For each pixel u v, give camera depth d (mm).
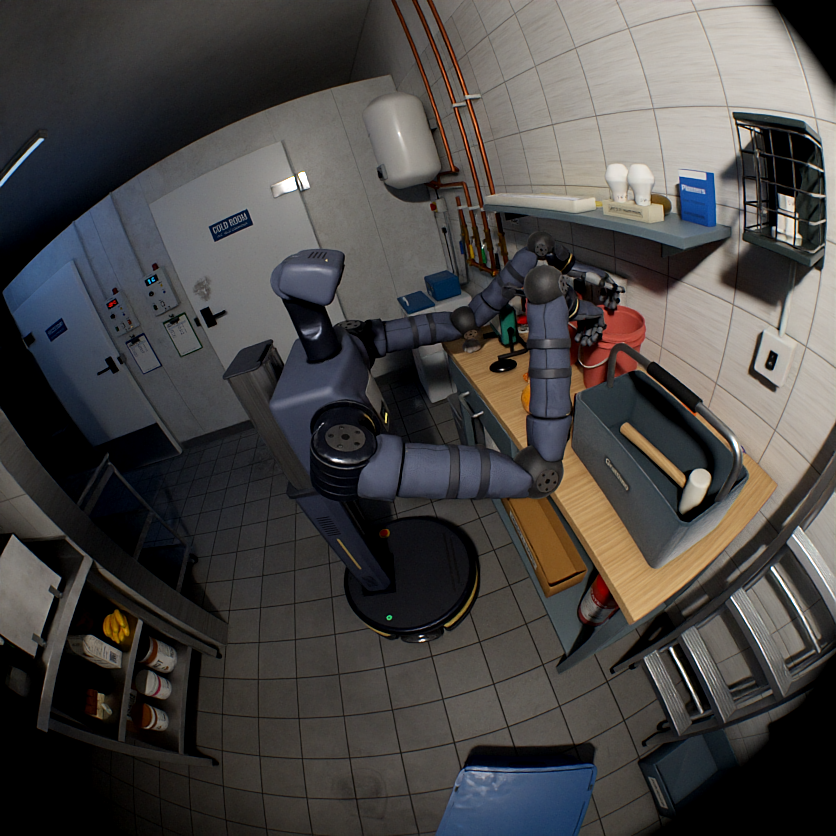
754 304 341
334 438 495
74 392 2338
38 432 4091
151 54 1030
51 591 574
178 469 2637
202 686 988
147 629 1108
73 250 1858
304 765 645
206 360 2505
